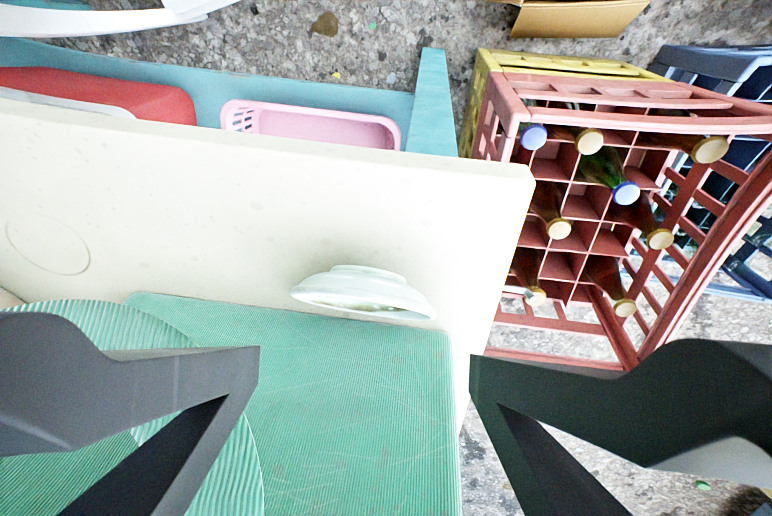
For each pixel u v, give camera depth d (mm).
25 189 299
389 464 235
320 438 245
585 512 71
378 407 265
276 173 270
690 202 621
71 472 227
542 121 488
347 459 237
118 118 289
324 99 795
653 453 51
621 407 56
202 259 315
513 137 502
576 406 66
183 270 323
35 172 291
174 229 303
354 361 294
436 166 263
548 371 74
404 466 235
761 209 514
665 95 629
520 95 568
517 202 262
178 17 843
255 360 107
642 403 53
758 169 520
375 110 795
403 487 225
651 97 584
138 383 61
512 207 264
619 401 57
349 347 304
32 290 352
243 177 275
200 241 307
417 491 224
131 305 323
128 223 305
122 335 118
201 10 841
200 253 312
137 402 61
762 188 508
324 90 786
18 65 835
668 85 658
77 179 290
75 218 308
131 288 339
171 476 73
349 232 288
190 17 850
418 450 243
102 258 326
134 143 271
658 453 51
